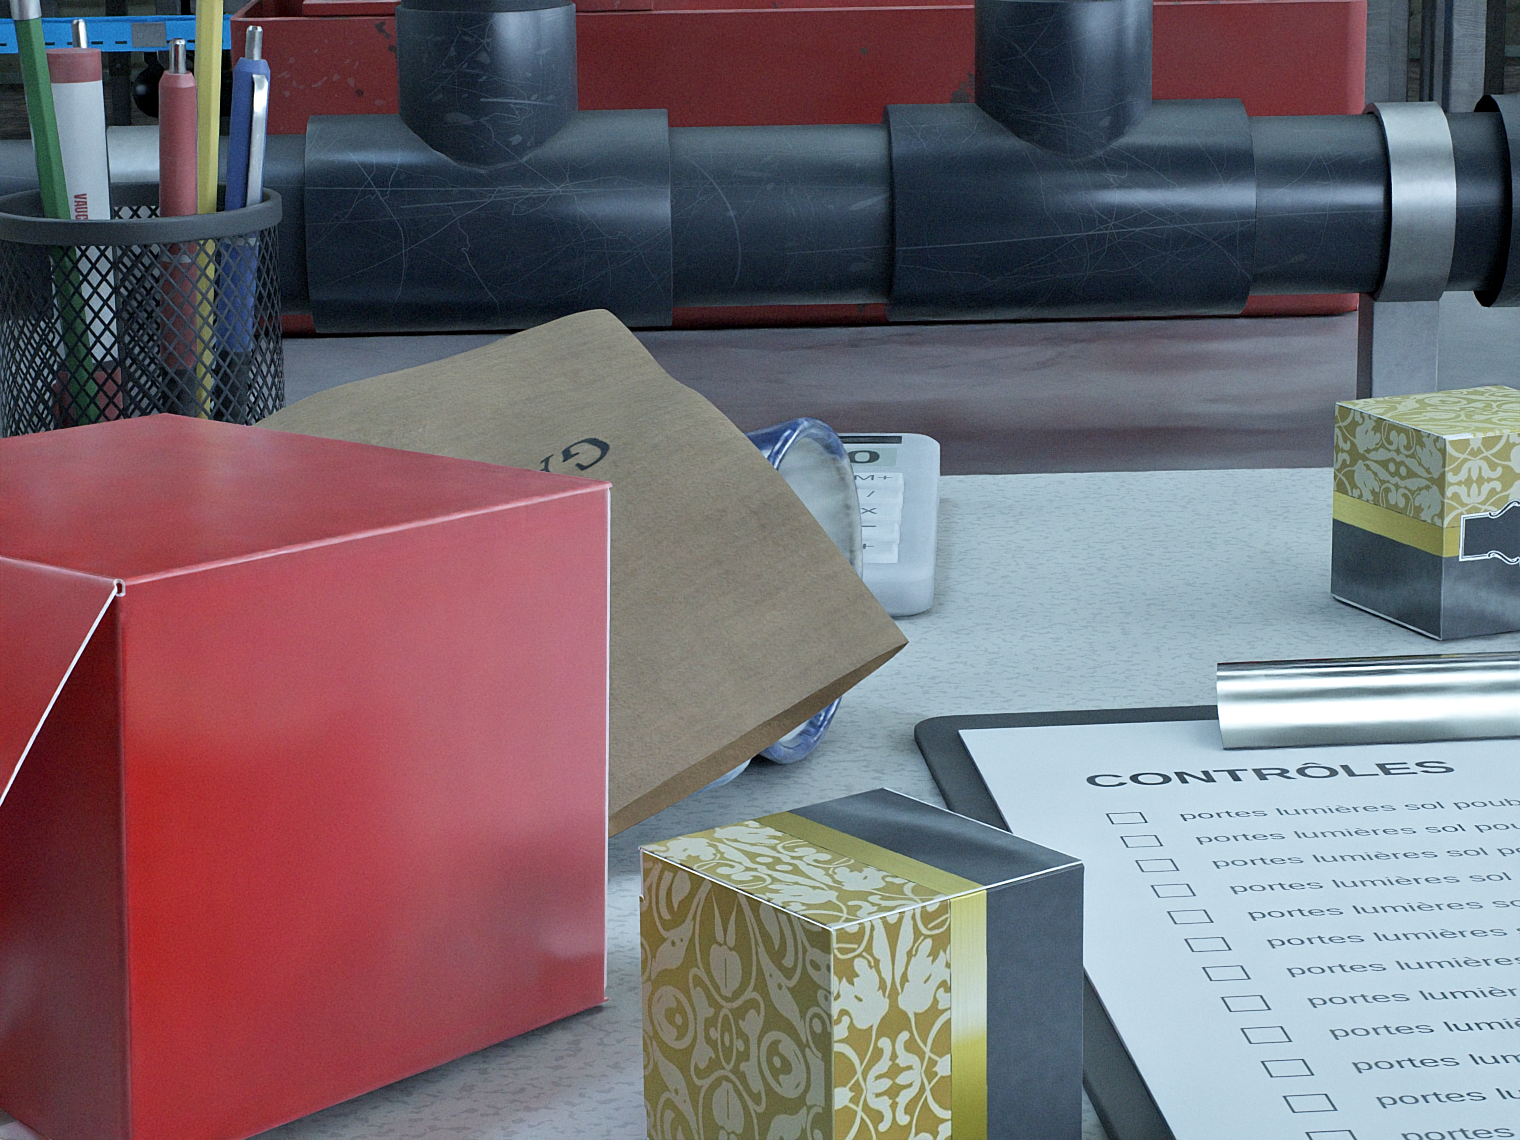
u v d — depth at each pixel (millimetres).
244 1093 573
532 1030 635
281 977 576
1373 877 697
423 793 597
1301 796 749
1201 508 1036
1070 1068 569
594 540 624
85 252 952
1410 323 1253
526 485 621
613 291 1219
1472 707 791
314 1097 586
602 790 636
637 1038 630
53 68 974
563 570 619
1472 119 1240
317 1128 593
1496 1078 595
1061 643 890
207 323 965
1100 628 904
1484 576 885
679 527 752
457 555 596
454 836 605
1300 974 644
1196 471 1085
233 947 566
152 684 544
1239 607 923
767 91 1436
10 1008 575
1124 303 1236
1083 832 727
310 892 578
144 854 548
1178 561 973
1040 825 732
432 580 592
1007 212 1213
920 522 958
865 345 1420
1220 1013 626
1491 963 649
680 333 1453
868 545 929
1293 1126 576
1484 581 885
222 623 554
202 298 962
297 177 1213
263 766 566
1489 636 891
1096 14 1206
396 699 588
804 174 1218
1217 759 775
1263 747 782
